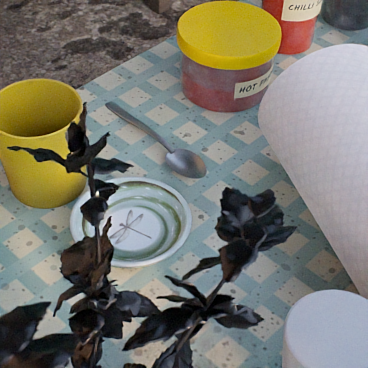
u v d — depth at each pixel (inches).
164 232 22.09
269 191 9.61
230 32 25.15
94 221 10.67
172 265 21.65
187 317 9.64
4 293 20.73
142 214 22.60
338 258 22.01
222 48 24.47
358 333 15.28
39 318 7.42
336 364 14.74
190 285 9.53
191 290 9.68
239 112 26.66
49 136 20.27
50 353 7.84
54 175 21.72
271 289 21.13
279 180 24.27
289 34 28.30
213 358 19.47
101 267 10.05
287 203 23.55
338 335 15.24
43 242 22.10
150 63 28.59
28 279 21.11
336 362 14.78
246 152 25.18
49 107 22.87
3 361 7.10
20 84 21.93
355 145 19.30
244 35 25.05
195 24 25.43
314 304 15.81
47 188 22.13
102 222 22.31
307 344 15.09
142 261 20.62
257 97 26.50
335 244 19.74
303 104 20.98
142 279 21.25
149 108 26.67
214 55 24.22
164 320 9.52
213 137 25.66
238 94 25.72
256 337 19.97
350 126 19.68
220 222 9.95
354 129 19.56
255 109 26.81
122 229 22.15
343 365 14.73
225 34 25.05
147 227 22.24
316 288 21.20
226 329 20.13
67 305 20.52
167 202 22.69
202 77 26.19
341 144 19.58
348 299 15.91
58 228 22.52
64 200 22.94
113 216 22.51
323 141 20.05
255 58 24.42
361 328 15.37
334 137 19.82
